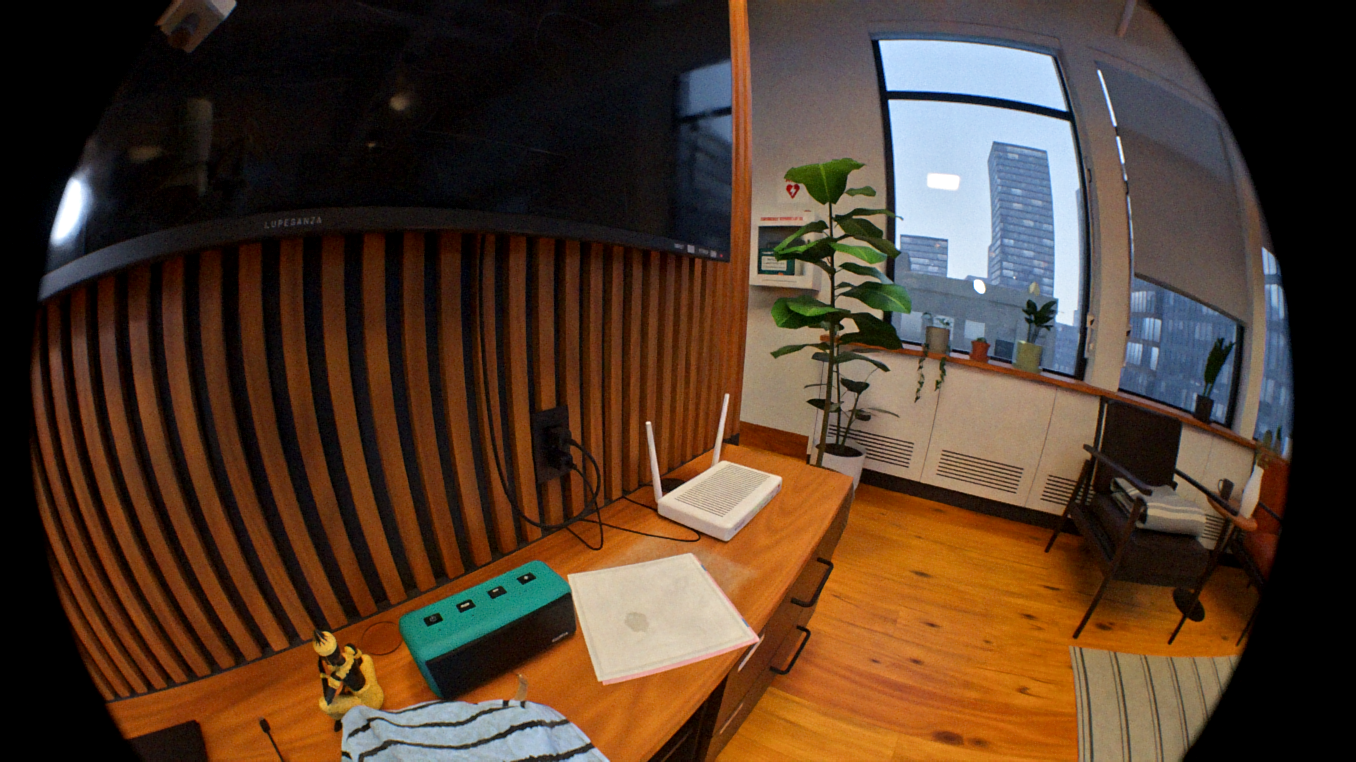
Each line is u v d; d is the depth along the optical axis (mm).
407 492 425
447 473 490
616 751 275
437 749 204
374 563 396
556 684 349
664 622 454
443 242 405
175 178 91
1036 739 413
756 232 2060
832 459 1709
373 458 399
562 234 440
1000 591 1028
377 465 405
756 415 2508
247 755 109
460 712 264
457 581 491
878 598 1141
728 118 663
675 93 529
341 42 163
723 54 605
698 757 499
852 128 1709
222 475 235
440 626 314
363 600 376
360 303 355
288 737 166
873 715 698
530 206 394
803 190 1997
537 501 630
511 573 413
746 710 615
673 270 770
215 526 214
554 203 418
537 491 627
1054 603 862
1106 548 692
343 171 225
